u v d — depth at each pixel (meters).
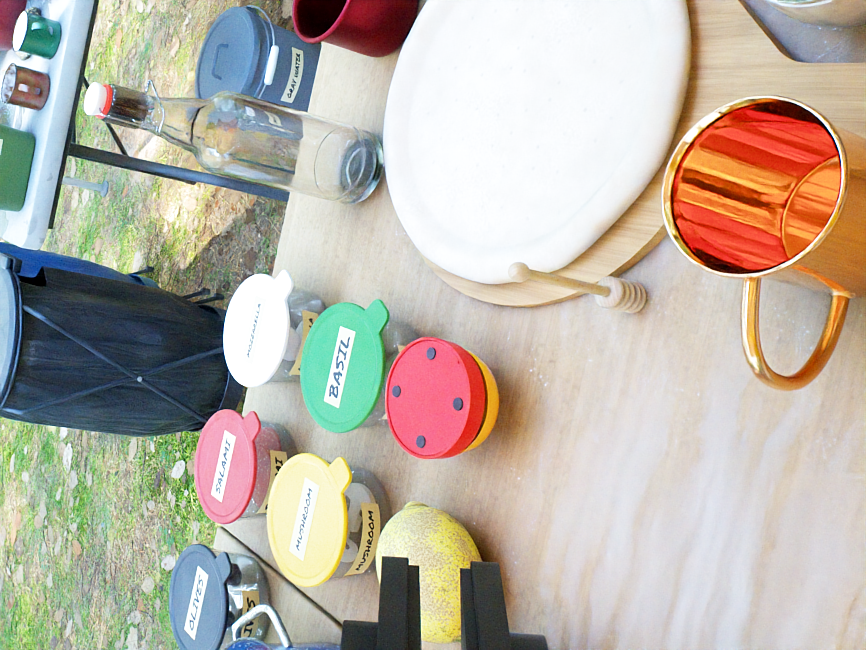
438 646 0.714
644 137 0.600
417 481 0.760
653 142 0.596
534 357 0.680
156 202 3.150
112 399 2.195
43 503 3.560
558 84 0.683
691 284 0.587
